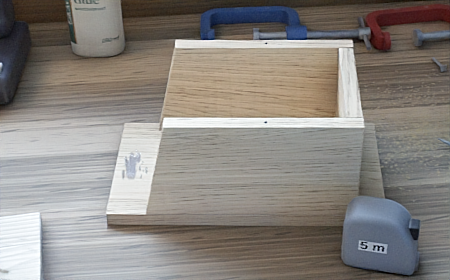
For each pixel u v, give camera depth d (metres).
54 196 0.958
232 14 1.220
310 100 0.987
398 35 1.193
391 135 1.026
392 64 1.140
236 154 0.861
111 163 1.000
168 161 0.869
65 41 1.204
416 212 0.924
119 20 1.148
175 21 1.237
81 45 1.160
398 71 1.127
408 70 1.128
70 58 1.171
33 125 1.059
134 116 1.067
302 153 0.857
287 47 0.948
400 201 0.938
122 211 0.915
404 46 1.172
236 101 0.992
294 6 1.254
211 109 0.999
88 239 0.906
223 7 1.248
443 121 1.043
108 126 1.053
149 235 0.908
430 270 0.859
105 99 1.096
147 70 1.144
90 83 1.124
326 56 0.953
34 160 1.007
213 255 0.884
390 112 1.060
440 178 0.964
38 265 0.858
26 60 1.170
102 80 1.129
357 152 0.854
